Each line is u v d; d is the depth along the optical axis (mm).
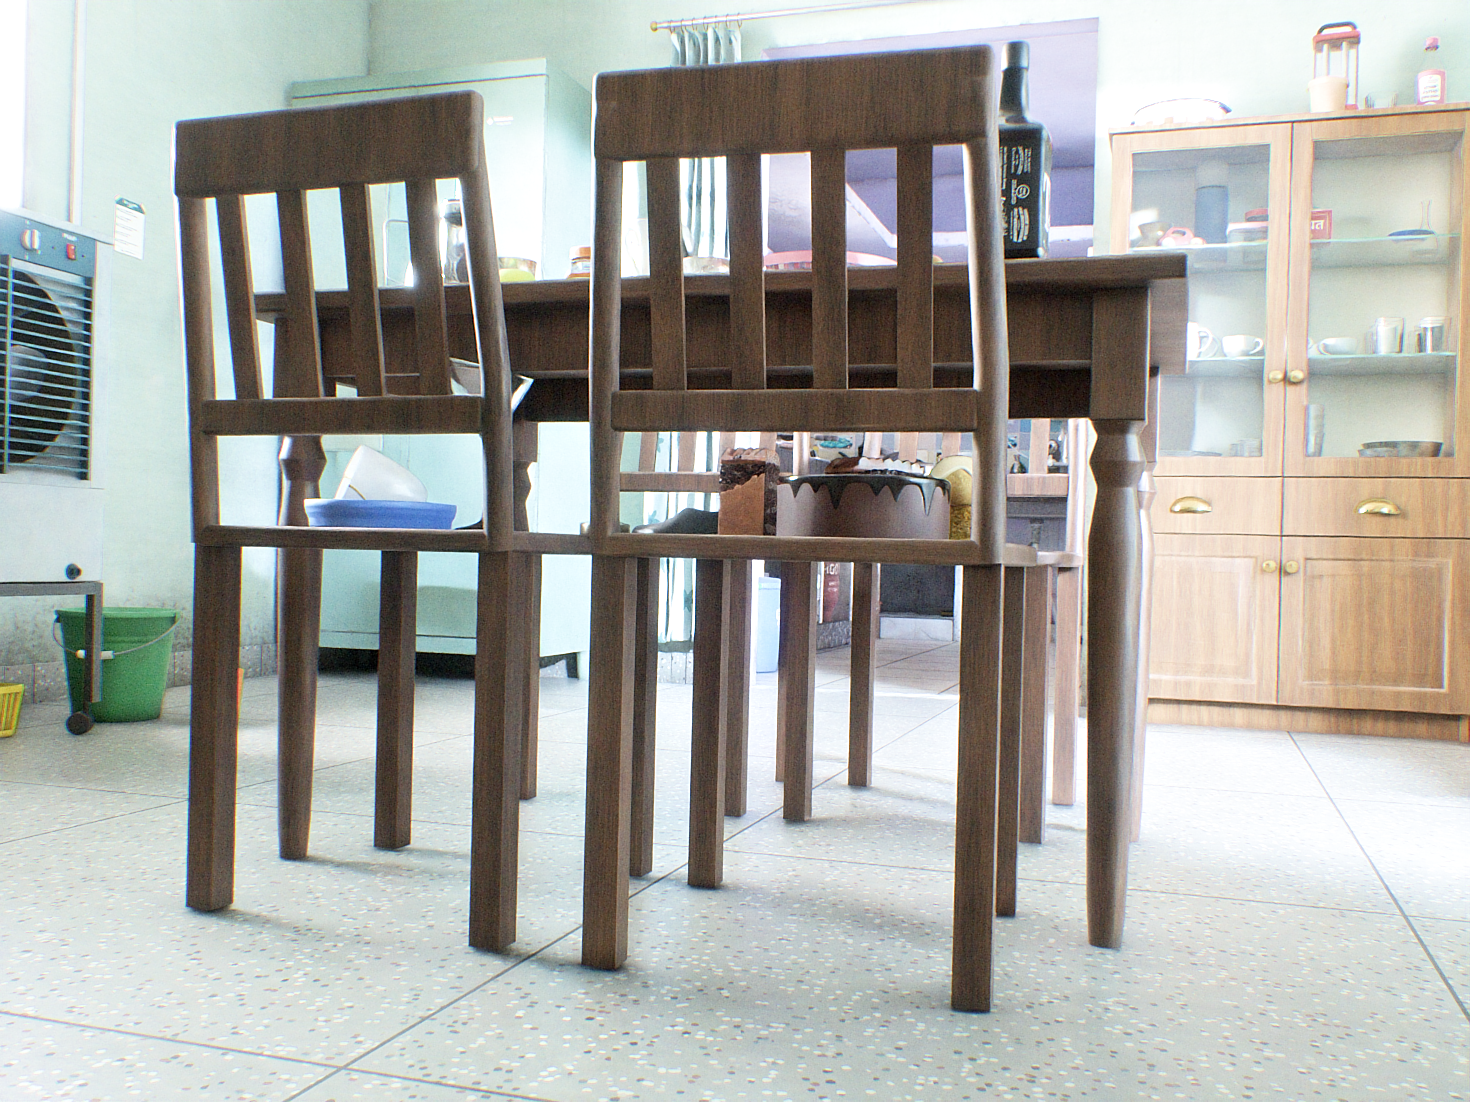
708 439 4406
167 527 3926
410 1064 1108
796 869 1838
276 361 1819
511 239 4118
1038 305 1530
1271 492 3544
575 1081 1081
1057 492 2411
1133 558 1485
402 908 1588
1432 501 3427
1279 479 3538
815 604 2185
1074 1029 1232
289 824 1820
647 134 1286
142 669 3162
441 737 3039
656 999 1286
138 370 3804
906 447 2528
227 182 1458
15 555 2734
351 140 1404
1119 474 1487
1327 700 3500
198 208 1494
